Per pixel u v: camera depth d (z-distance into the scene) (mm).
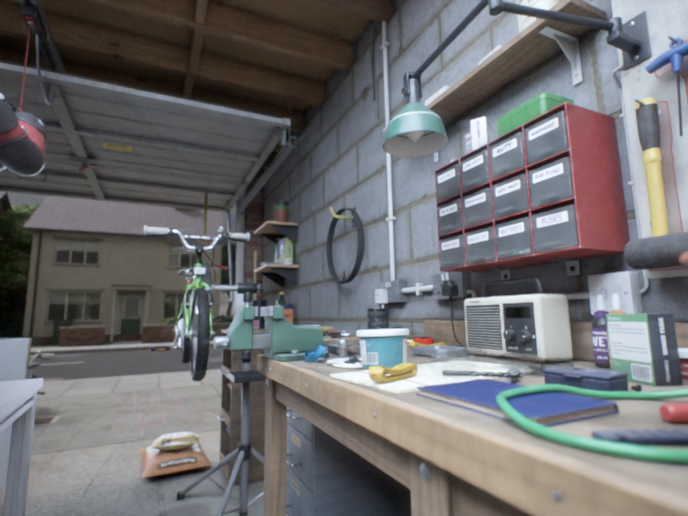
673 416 382
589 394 491
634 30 799
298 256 2783
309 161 2669
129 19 1968
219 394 5186
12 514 1013
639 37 789
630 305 788
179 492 2225
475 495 409
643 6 789
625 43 773
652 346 581
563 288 958
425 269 1456
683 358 630
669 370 578
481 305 997
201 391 5419
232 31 1875
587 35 934
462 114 1306
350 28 2055
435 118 902
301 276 2705
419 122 885
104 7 1890
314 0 1869
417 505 479
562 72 989
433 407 469
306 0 1868
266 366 1049
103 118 2214
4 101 820
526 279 920
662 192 703
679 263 663
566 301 868
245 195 3764
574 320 929
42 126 994
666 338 585
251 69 2321
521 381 634
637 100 728
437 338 1340
